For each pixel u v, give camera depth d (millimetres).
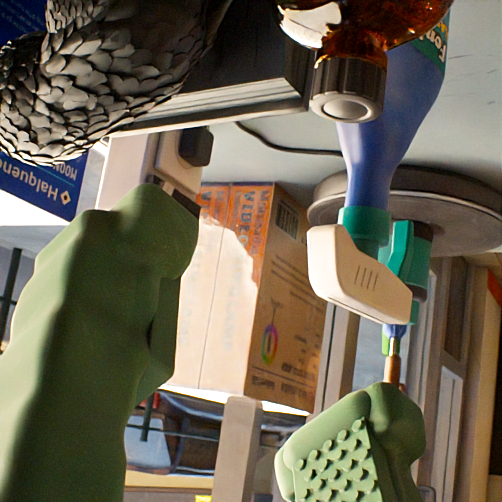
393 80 486
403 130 493
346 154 496
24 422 94
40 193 589
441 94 765
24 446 91
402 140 492
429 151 907
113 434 103
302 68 469
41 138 437
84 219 138
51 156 452
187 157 827
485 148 875
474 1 604
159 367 120
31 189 581
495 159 900
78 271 123
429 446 2828
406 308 495
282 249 1118
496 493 3599
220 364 1045
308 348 1214
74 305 116
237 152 1003
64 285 121
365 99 324
